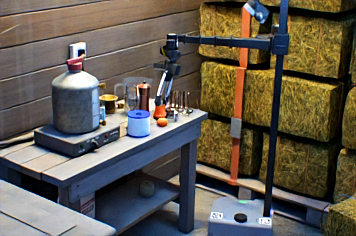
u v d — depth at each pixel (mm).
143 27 3274
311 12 3216
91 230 1927
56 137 2470
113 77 3150
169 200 3083
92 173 2369
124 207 2978
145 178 3311
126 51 3194
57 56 2775
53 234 1888
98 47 3001
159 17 3380
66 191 2316
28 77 2653
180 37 2896
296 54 3175
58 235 1887
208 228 3063
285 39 2740
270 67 3438
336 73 3073
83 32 2890
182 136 2896
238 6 3361
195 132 2993
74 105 2452
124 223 2824
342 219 2340
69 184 2268
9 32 2511
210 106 3575
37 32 2641
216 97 3529
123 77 3220
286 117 3267
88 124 2505
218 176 3617
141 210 2952
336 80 3221
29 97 2683
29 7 2573
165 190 3173
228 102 3484
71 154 2434
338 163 3190
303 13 3155
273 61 3269
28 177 2786
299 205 3318
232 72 3420
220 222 3035
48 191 2919
